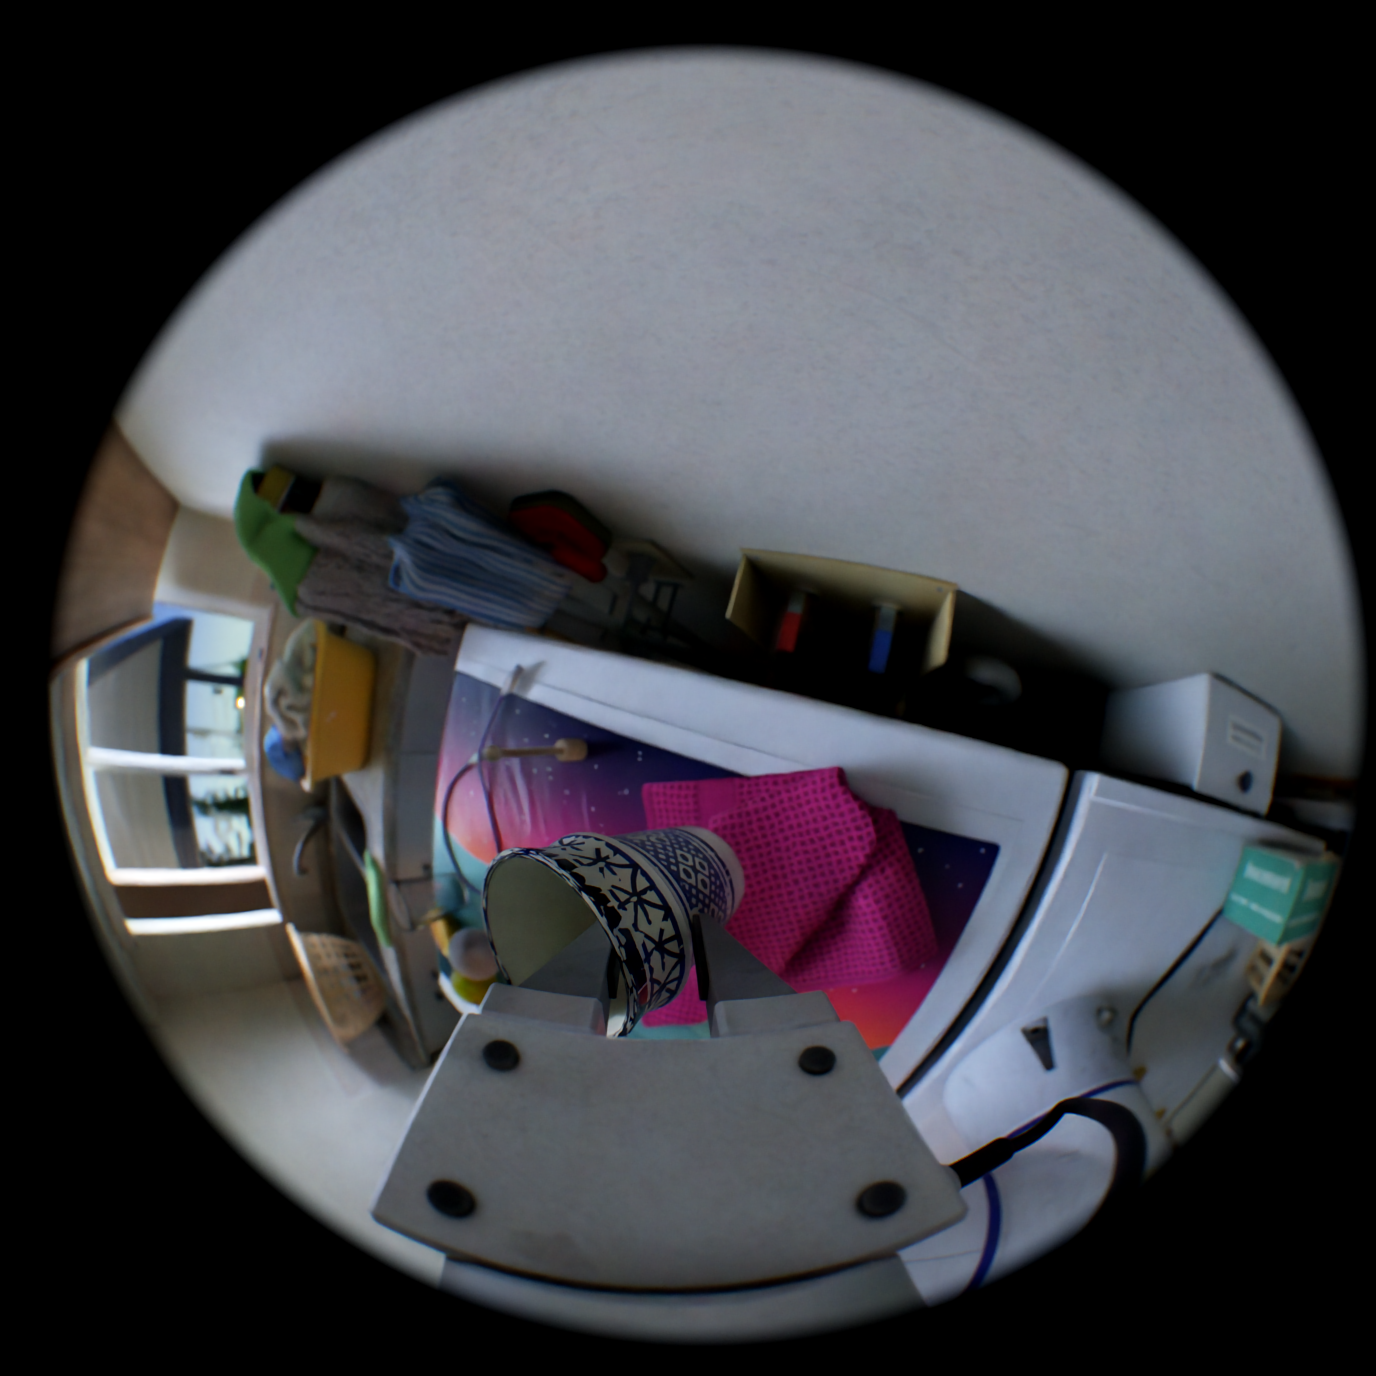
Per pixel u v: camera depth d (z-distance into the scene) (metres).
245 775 0.616
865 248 0.051
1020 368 0.071
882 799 0.252
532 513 0.305
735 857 0.174
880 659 0.347
